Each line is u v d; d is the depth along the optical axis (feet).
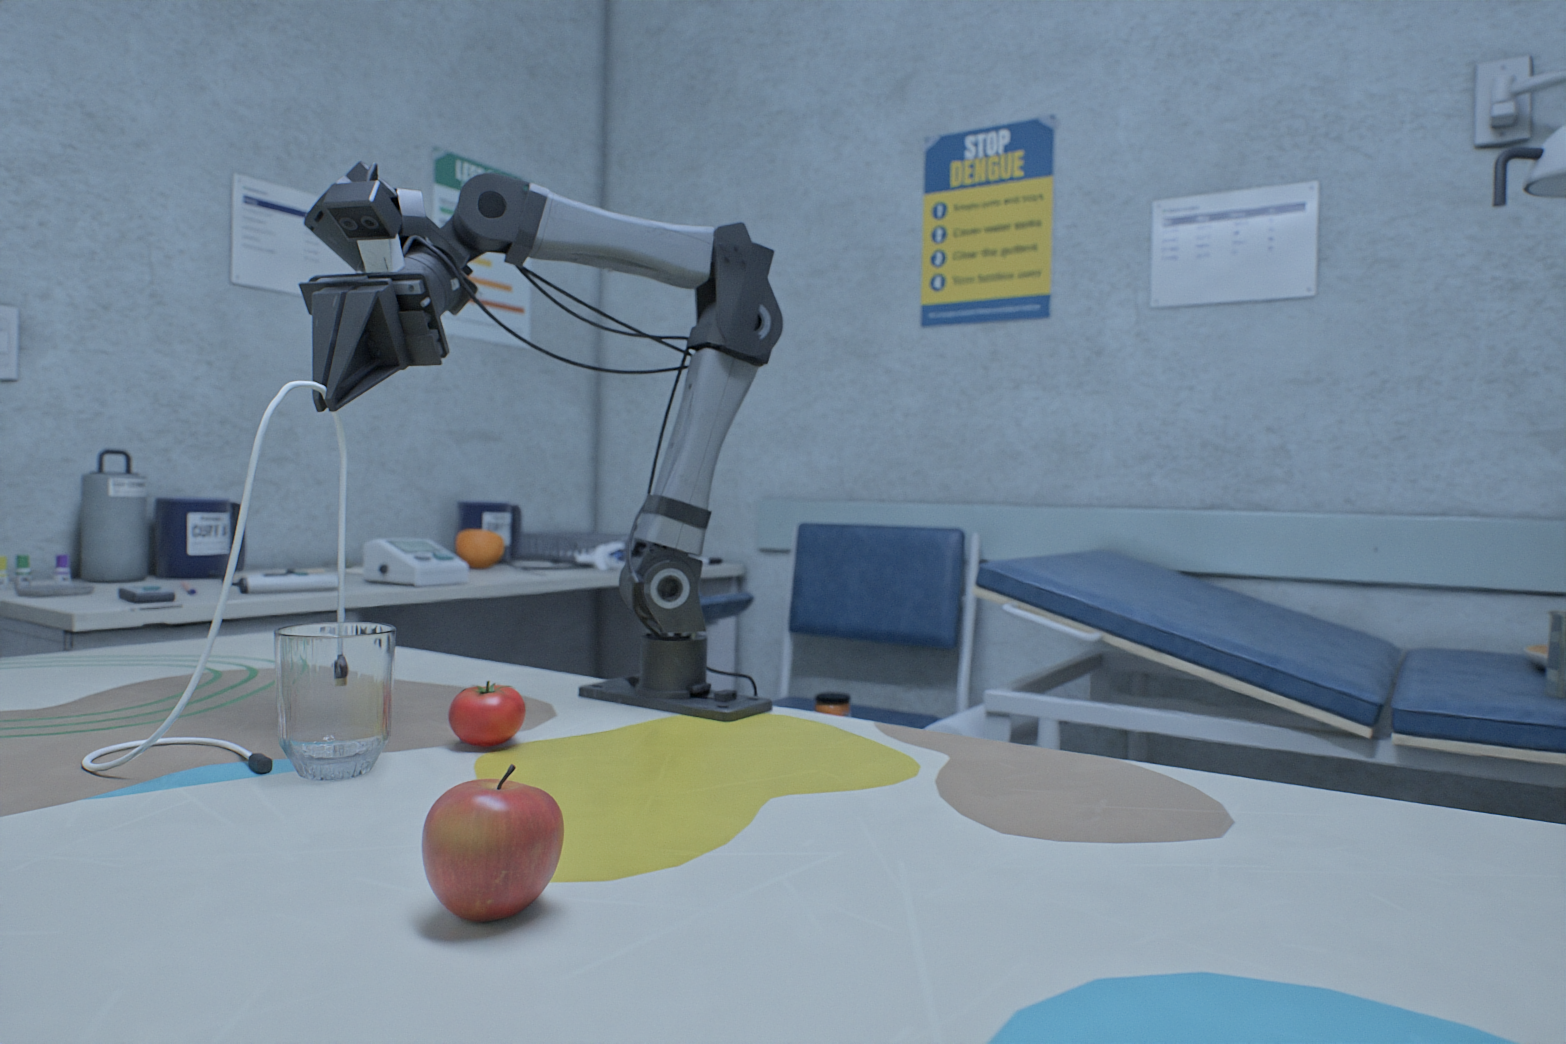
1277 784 2.438
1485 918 1.639
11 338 5.346
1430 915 1.650
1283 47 6.116
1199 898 1.714
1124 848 1.962
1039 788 2.369
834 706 6.020
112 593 4.949
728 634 8.237
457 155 7.769
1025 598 4.871
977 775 2.472
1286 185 6.107
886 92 7.572
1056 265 6.893
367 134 7.125
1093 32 6.737
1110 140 6.687
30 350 5.446
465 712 2.558
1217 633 4.523
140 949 1.421
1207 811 2.211
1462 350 5.643
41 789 2.146
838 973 1.417
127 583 5.465
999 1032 1.265
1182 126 6.441
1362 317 5.910
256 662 3.796
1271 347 6.178
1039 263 6.949
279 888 1.660
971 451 7.238
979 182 7.176
